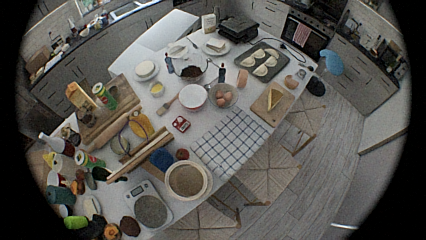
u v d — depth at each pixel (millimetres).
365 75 1341
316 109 1030
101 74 1769
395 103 920
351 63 1471
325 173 1249
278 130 1617
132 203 465
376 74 1172
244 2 2360
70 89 533
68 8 1158
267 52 1028
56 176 441
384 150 841
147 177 560
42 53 1016
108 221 396
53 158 401
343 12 1505
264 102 773
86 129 641
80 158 416
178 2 1963
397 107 853
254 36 1094
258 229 984
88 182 483
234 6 2590
